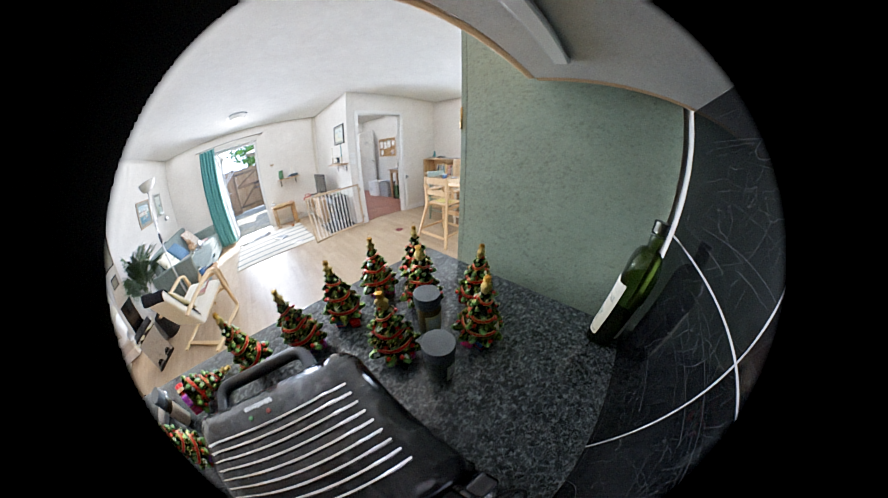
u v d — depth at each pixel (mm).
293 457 72
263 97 1271
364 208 3261
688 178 160
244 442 58
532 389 246
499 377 273
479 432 192
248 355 195
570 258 407
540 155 358
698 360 60
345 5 338
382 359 302
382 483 74
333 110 2491
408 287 374
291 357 202
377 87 2154
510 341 337
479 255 361
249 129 2162
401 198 3856
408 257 456
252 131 2236
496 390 252
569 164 327
